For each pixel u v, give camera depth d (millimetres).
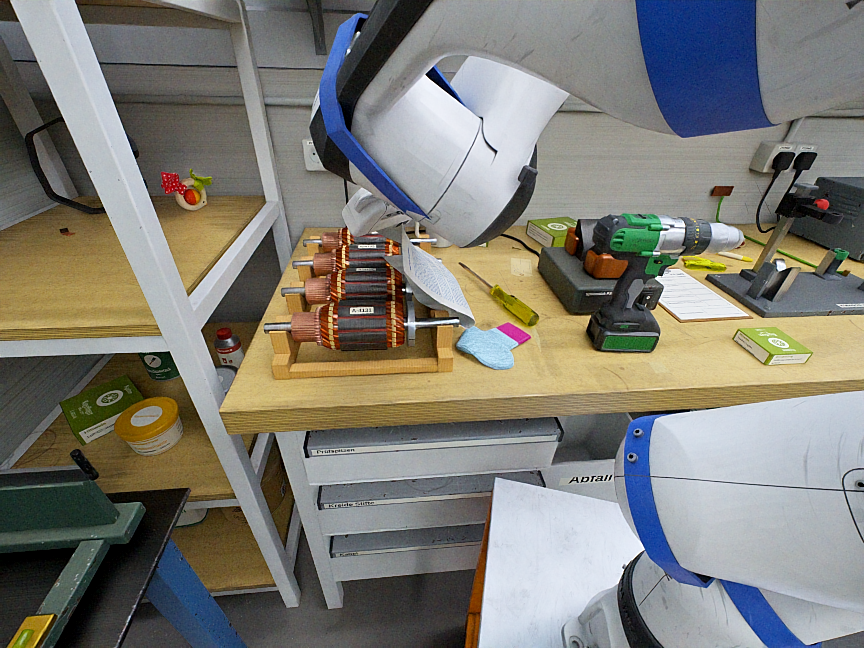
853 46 90
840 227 1033
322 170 1004
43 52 351
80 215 864
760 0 90
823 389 626
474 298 802
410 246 574
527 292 828
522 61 148
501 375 605
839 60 94
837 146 1148
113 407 873
